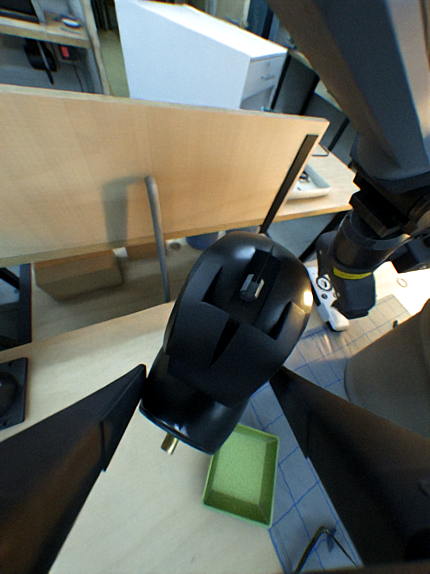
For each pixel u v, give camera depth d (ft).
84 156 0.823
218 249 0.365
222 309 0.311
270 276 0.347
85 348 0.917
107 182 0.946
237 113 0.927
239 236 0.400
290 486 0.816
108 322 0.999
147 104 0.770
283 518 0.761
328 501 0.817
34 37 3.841
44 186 0.855
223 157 1.083
